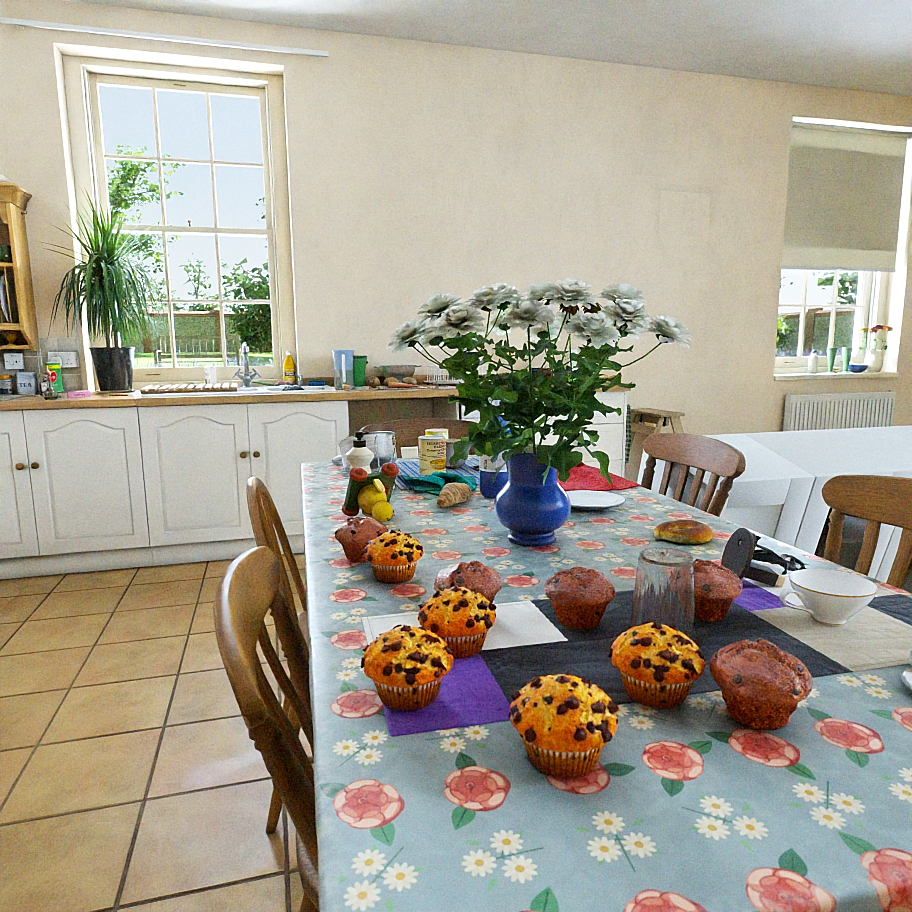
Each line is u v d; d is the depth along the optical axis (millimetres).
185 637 2648
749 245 4785
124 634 2682
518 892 459
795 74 4521
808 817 528
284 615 1057
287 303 4144
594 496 1617
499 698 710
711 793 558
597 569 1120
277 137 3979
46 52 3482
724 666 657
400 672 665
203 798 1696
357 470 1430
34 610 2947
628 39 3978
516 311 1013
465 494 1600
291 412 3544
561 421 1153
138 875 1449
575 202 4384
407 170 4066
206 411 3429
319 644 847
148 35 3539
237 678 659
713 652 811
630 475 4823
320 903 456
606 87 4317
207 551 3591
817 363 5144
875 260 5181
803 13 3688
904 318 5262
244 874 1448
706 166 4596
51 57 3491
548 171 4303
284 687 973
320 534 1349
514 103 4175
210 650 2531
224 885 1422
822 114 4775
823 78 4595
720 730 648
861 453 2193
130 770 1812
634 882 466
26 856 1507
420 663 674
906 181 5154
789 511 2028
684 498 2012
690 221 4630
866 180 5047
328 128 3908
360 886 465
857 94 4826
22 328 3458
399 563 1039
